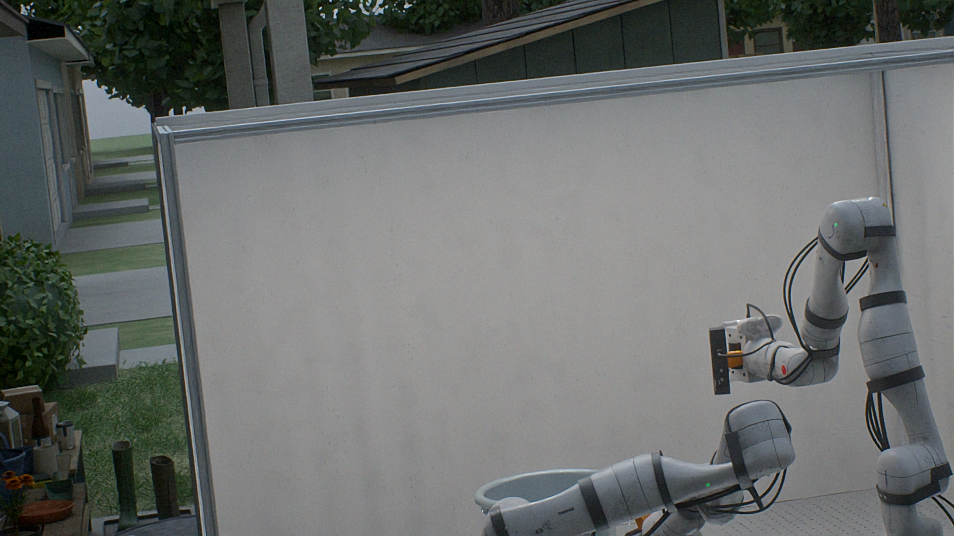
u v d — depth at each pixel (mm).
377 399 4219
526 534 2974
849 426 4427
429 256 4213
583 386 4301
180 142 2819
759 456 2916
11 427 7617
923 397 3144
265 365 4167
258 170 4130
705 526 4254
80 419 11341
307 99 5700
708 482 2940
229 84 8419
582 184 4263
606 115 4256
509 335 4263
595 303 4293
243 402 4169
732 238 4333
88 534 8458
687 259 4318
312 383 4191
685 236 4312
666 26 4780
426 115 2881
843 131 4361
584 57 4747
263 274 4150
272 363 4170
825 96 4343
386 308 4205
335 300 4186
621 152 4271
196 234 4119
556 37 4732
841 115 4357
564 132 4245
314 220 4161
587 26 4742
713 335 3528
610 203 4275
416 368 4227
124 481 8443
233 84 8422
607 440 4325
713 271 4337
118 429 11006
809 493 4423
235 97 8429
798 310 4381
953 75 3969
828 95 4345
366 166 4169
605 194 4271
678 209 4304
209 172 4110
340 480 4221
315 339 4181
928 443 3144
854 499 4363
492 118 4212
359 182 4171
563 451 4311
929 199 4166
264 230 4143
